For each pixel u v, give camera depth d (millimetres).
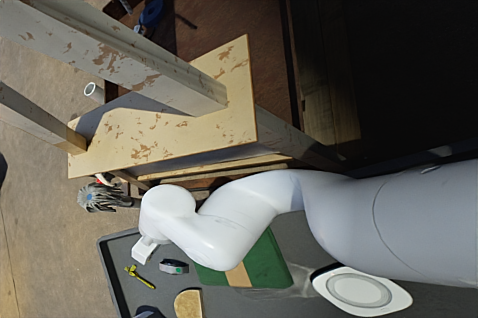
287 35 623
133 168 809
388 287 382
